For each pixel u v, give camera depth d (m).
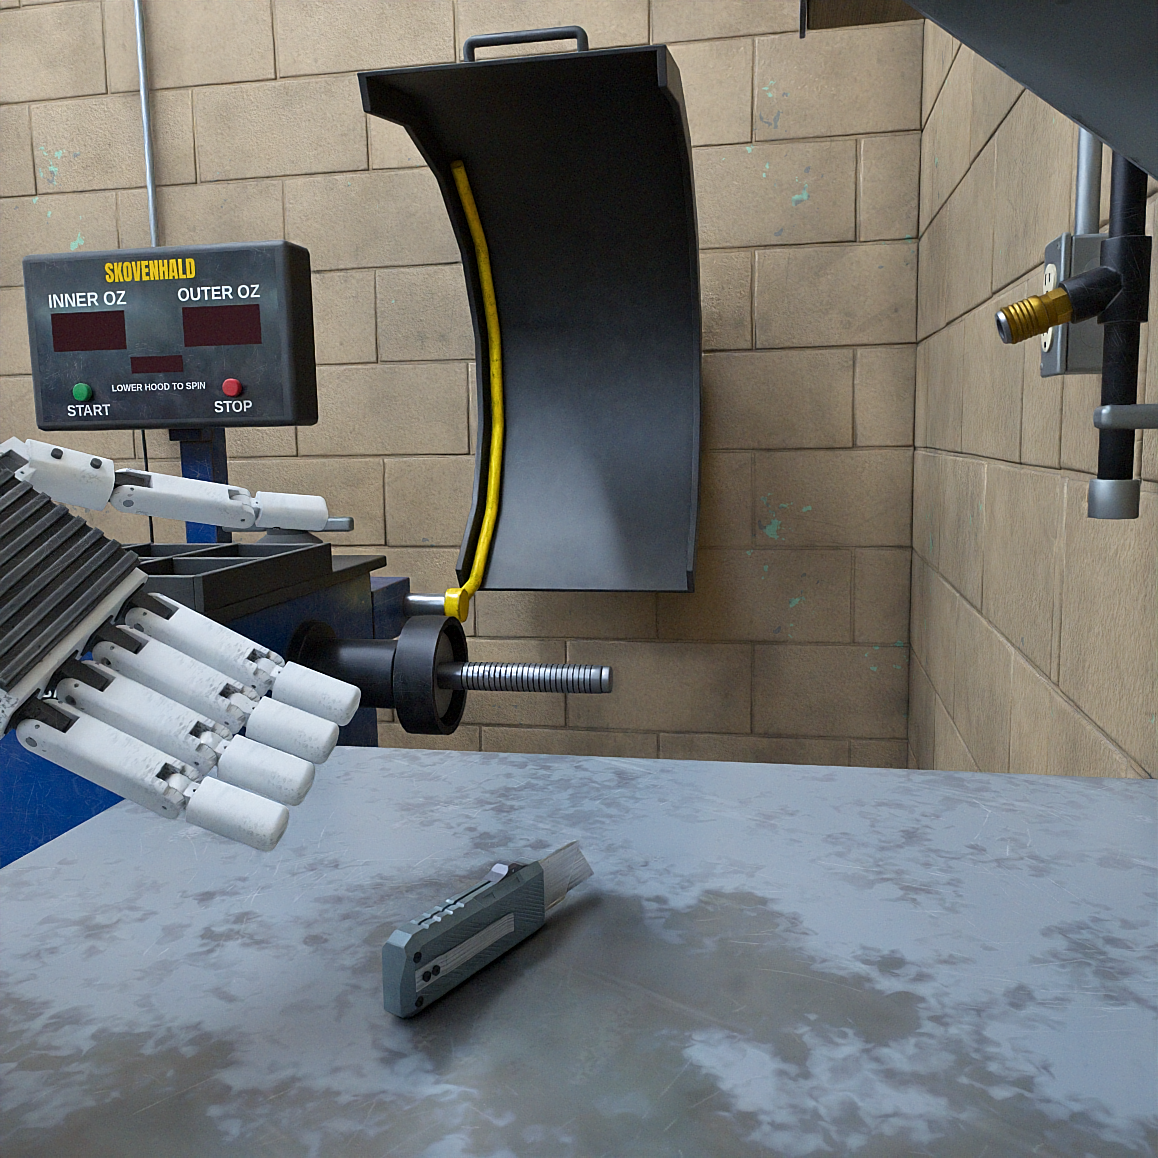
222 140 2.323
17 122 2.412
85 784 1.352
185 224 2.366
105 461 0.407
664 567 2.024
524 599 2.331
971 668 1.452
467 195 1.968
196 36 2.302
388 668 1.480
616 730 2.334
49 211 2.427
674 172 1.905
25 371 2.495
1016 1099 0.320
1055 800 0.571
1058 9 0.471
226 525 0.436
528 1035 0.359
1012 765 1.184
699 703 2.286
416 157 2.244
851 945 0.416
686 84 2.118
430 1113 0.319
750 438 2.188
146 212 2.381
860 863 0.494
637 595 2.280
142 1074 0.341
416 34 2.209
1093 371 0.805
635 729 2.324
